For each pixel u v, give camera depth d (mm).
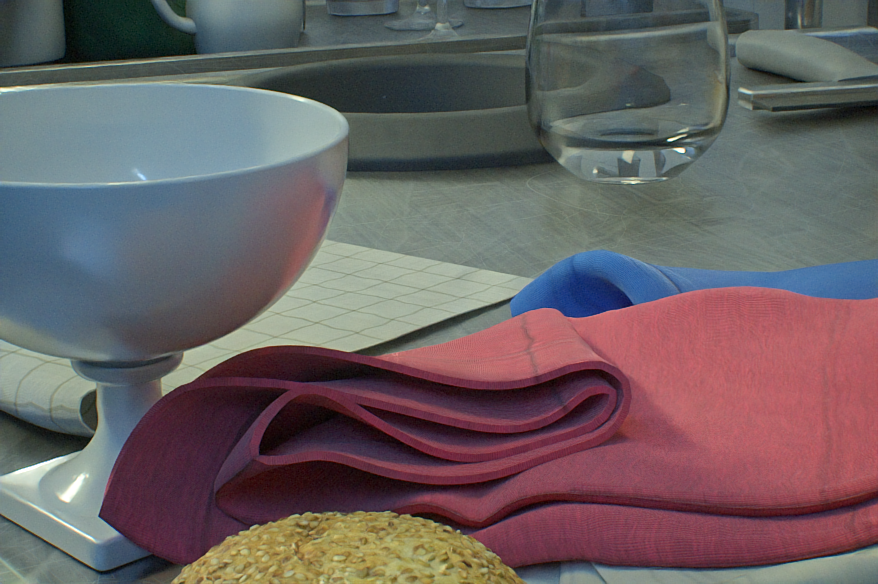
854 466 337
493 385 374
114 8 1127
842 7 1166
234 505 357
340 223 646
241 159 401
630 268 465
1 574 351
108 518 344
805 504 328
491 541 337
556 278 483
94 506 363
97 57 1156
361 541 274
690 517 331
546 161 747
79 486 369
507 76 927
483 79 934
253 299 341
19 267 318
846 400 365
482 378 378
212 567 275
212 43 1114
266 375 383
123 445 352
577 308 482
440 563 269
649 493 336
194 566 279
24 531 372
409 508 350
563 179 710
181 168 406
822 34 1057
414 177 724
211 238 321
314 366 387
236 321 345
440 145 740
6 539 368
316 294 542
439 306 526
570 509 335
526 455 366
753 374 406
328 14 1432
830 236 602
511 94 927
